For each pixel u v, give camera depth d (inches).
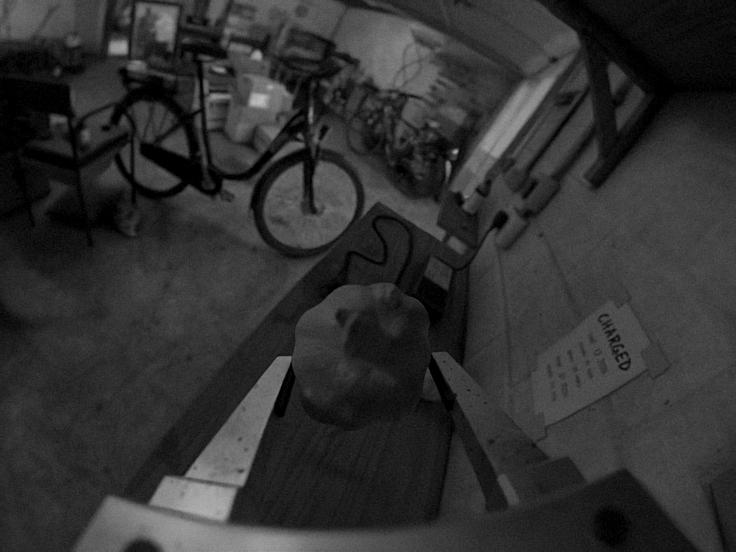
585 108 21.80
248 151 98.52
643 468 5.11
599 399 8.14
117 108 44.28
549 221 19.35
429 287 21.93
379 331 2.72
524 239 22.09
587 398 8.65
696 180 7.31
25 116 26.86
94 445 25.07
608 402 7.70
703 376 4.80
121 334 37.48
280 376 3.85
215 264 57.45
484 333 19.93
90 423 26.52
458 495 11.55
